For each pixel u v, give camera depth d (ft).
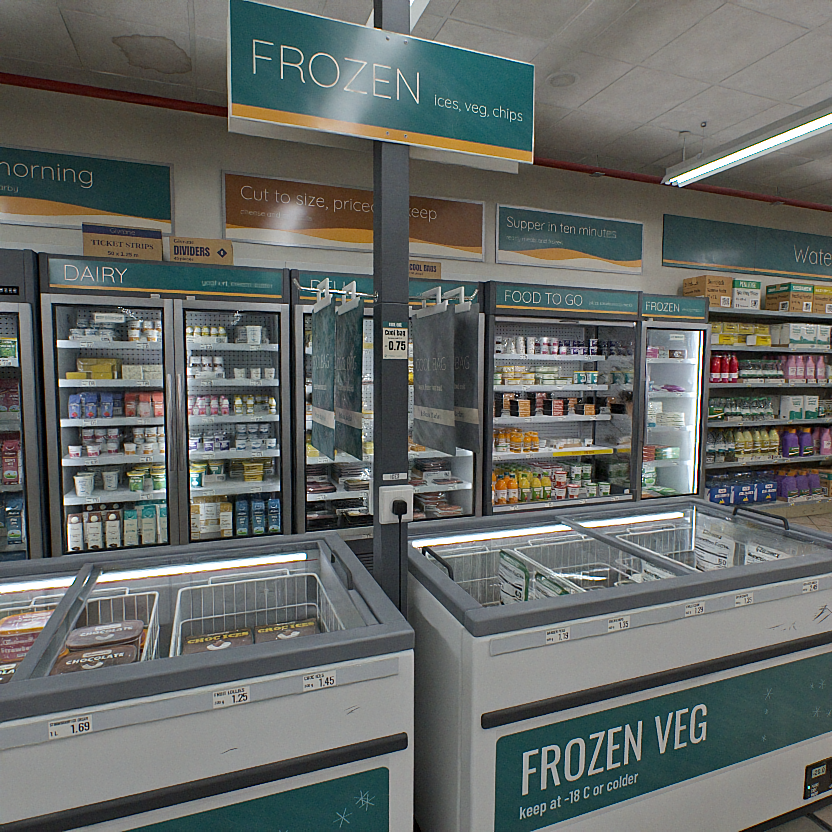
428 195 14.343
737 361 17.194
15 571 5.143
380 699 3.869
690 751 4.958
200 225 12.549
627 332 14.174
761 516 7.057
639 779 4.768
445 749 4.654
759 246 18.505
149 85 11.334
